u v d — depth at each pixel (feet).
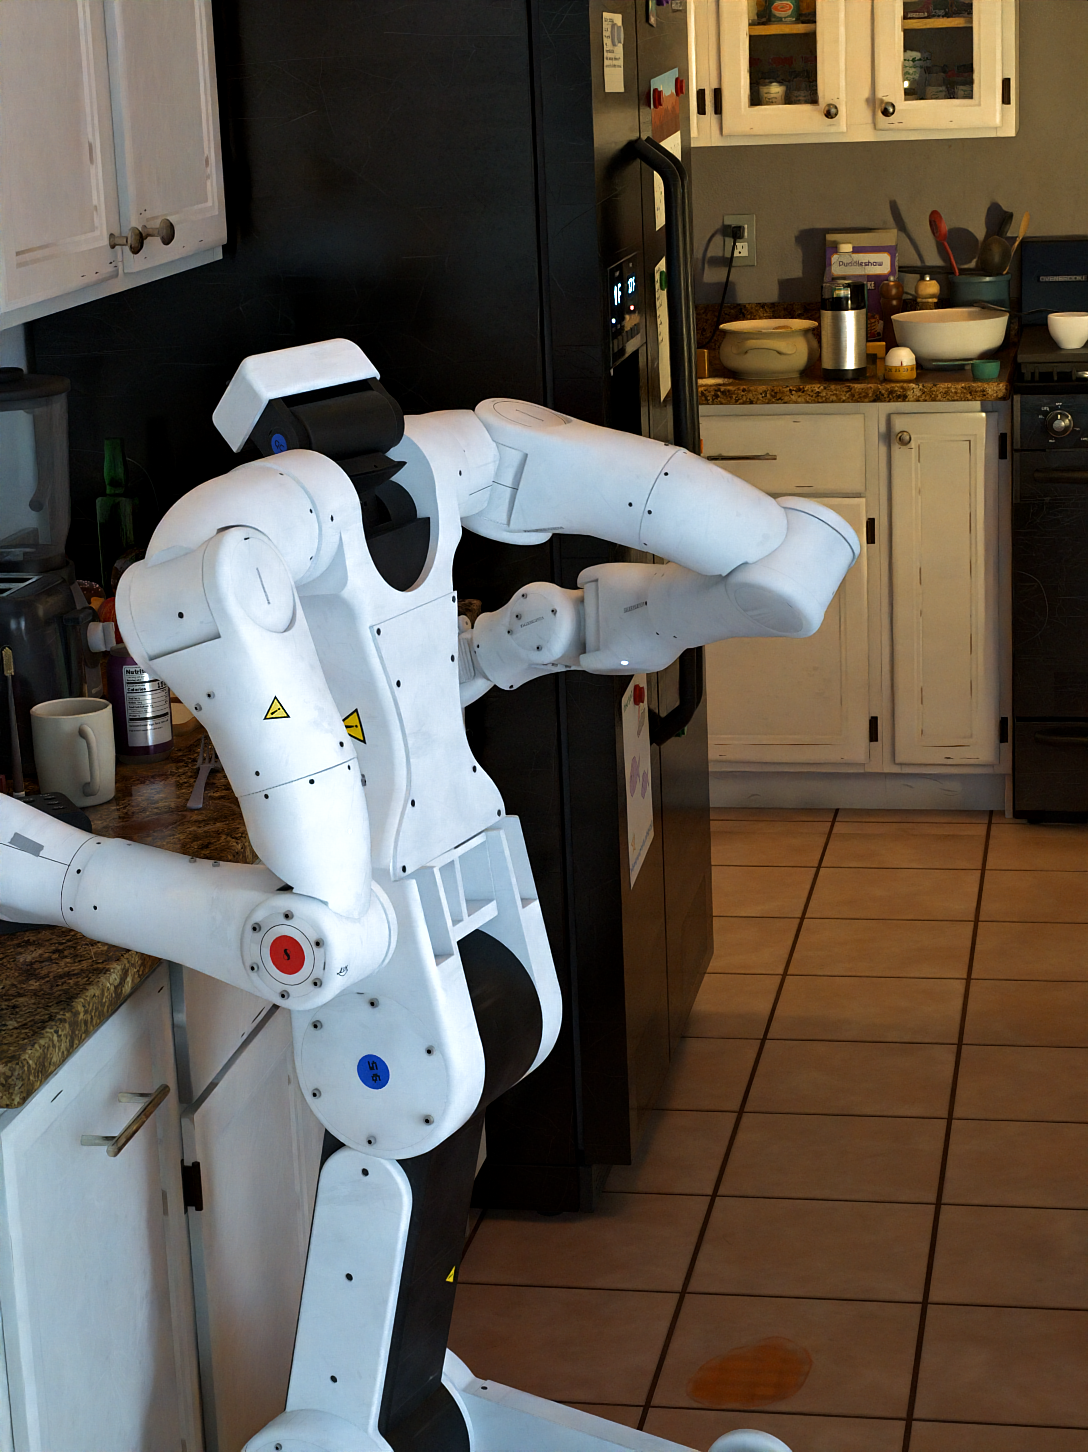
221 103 12.423
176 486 12.881
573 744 12.830
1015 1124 14.363
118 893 7.125
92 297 10.866
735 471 19.244
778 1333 12.242
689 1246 13.126
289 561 7.126
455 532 7.833
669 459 7.979
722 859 18.937
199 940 7.027
